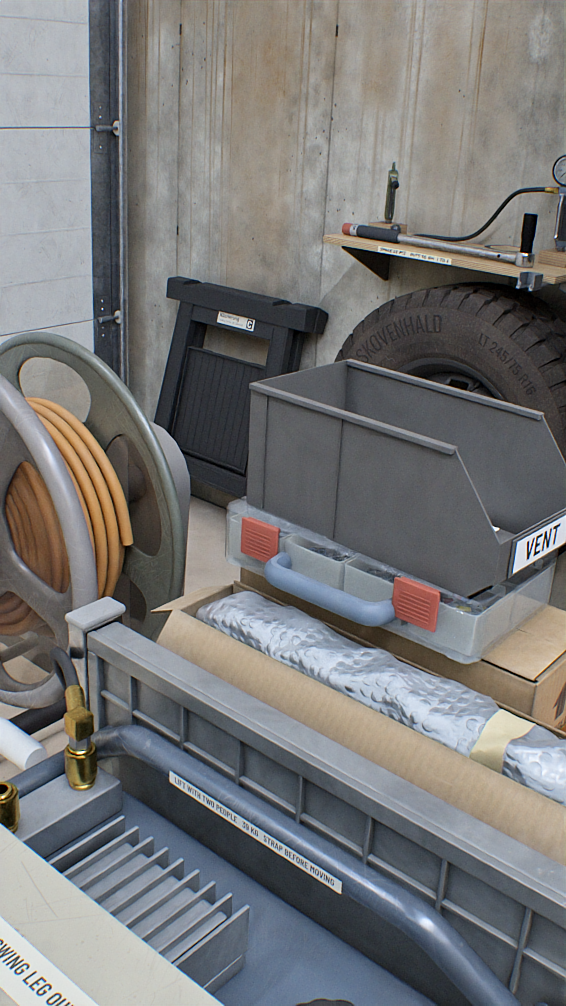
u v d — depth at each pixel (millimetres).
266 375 2922
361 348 2497
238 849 842
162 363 3428
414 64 2494
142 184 3256
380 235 2439
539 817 696
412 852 704
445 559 803
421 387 945
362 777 725
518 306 2277
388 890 650
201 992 466
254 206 2968
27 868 533
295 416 877
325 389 985
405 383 957
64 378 3252
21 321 3055
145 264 3350
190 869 802
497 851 660
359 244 2431
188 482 1244
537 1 2244
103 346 3337
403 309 2388
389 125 2590
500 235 2470
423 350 2387
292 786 772
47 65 2852
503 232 2462
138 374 3528
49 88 2880
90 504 1060
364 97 2616
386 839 718
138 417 1046
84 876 716
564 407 2190
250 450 928
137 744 787
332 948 736
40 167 2940
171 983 469
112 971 474
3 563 1059
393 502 825
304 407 866
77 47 2910
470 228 2519
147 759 779
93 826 836
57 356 1112
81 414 3354
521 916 653
